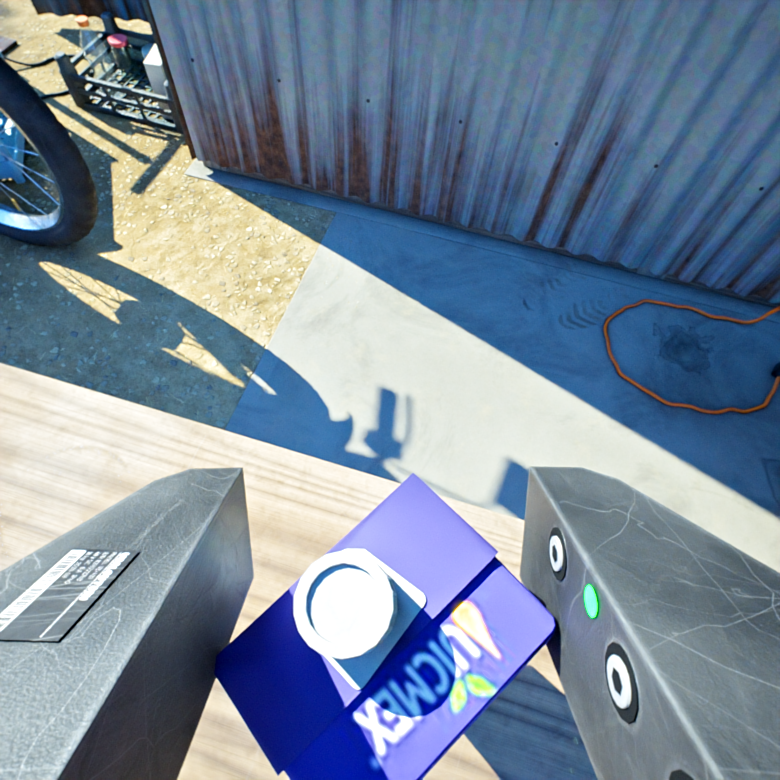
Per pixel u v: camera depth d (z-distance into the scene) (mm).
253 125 1417
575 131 1182
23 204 1484
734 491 1162
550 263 1472
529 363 1302
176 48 1297
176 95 1402
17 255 1392
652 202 1273
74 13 1899
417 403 1229
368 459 1154
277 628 84
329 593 79
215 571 84
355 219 1519
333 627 77
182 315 1323
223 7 1182
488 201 1407
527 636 82
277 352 1279
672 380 1299
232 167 1569
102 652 56
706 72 1008
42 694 52
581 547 75
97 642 58
